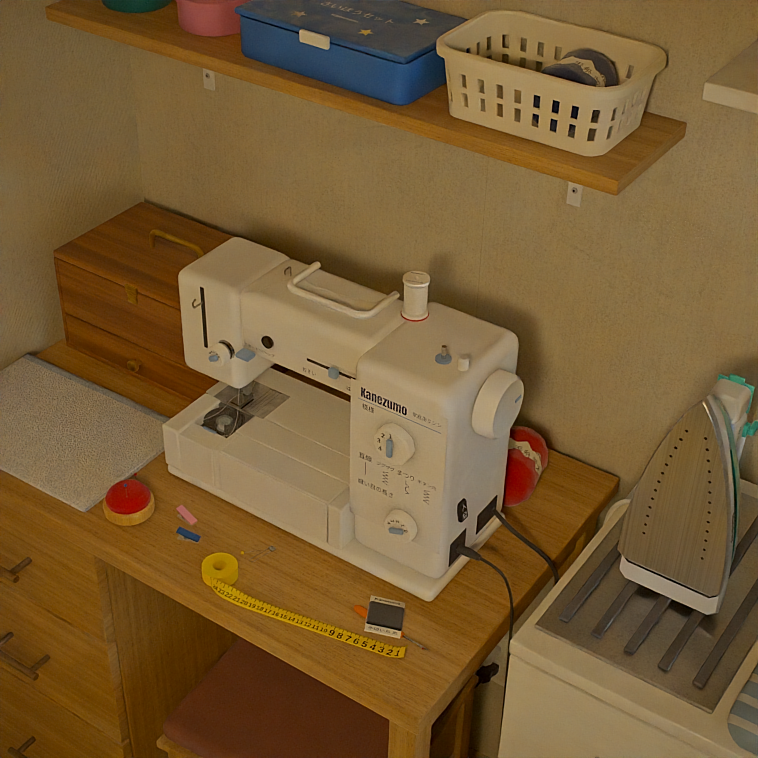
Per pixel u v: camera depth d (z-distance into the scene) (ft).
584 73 4.318
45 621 5.708
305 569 4.971
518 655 4.383
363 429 4.605
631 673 4.251
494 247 5.327
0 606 5.899
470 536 4.893
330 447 5.135
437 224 5.443
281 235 6.018
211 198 6.172
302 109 5.566
